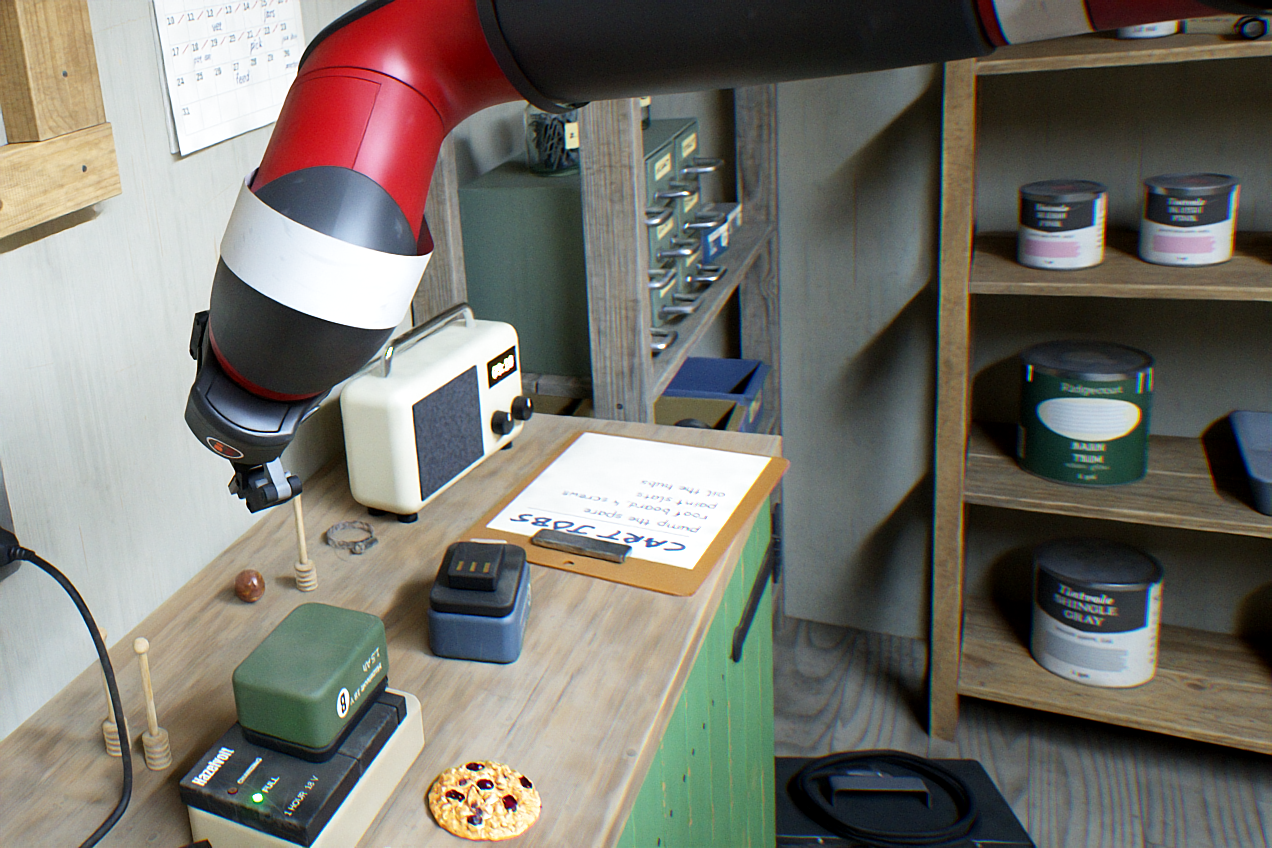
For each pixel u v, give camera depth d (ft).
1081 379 5.952
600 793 2.653
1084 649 6.299
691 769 3.370
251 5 4.074
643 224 4.634
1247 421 6.170
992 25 1.392
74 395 3.406
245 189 1.821
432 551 3.833
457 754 2.854
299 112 1.902
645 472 4.117
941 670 6.542
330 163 1.811
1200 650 6.480
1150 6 1.300
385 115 1.854
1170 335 6.355
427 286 5.173
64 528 3.390
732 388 7.443
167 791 2.883
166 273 3.754
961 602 7.151
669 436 4.403
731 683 3.821
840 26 1.466
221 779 2.588
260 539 4.096
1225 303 6.180
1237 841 5.696
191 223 3.857
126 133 3.563
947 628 6.460
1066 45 5.727
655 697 2.949
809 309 7.371
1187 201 5.579
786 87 7.082
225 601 3.723
